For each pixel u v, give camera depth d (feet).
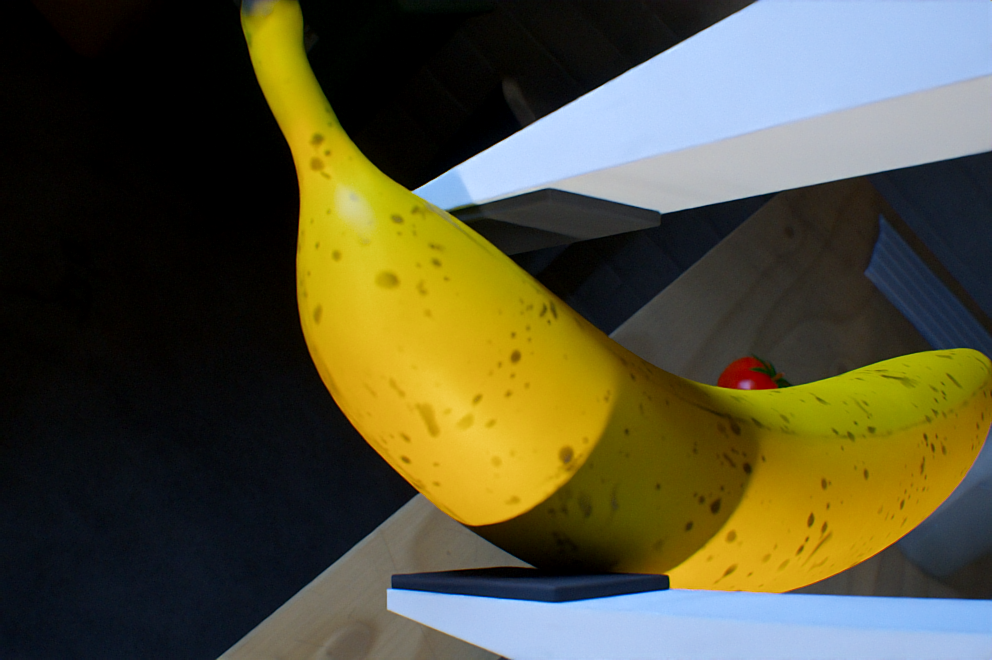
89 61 7.216
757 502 0.582
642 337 2.830
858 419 0.668
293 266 7.284
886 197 6.966
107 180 6.629
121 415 5.614
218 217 7.098
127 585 5.018
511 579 0.528
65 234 6.129
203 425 5.938
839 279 4.127
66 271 5.966
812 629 0.395
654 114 0.463
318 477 6.253
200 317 6.434
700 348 3.004
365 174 0.517
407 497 6.618
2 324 5.460
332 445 6.486
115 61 7.399
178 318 6.312
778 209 4.169
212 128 6.974
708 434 0.570
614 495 0.534
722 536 0.572
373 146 8.209
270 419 6.293
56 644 4.597
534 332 0.515
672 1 7.160
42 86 6.758
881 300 4.308
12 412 5.183
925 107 0.398
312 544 5.913
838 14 0.406
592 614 0.467
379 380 0.502
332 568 1.711
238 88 6.818
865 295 4.214
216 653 5.100
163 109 7.111
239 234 7.129
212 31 6.804
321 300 0.507
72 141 6.634
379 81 6.920
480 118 6.874
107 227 6.384
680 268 7.598
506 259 0.532
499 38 7.650
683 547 0.563
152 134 7.179
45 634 4.592
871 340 3.941
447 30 6.948
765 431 0.601
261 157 6.878
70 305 5.838
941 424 0.717
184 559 5.319
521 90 6.790
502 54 7.671
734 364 2.839
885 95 0.391
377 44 6.432
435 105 7.947
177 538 5.370
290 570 5.705
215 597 5.298
